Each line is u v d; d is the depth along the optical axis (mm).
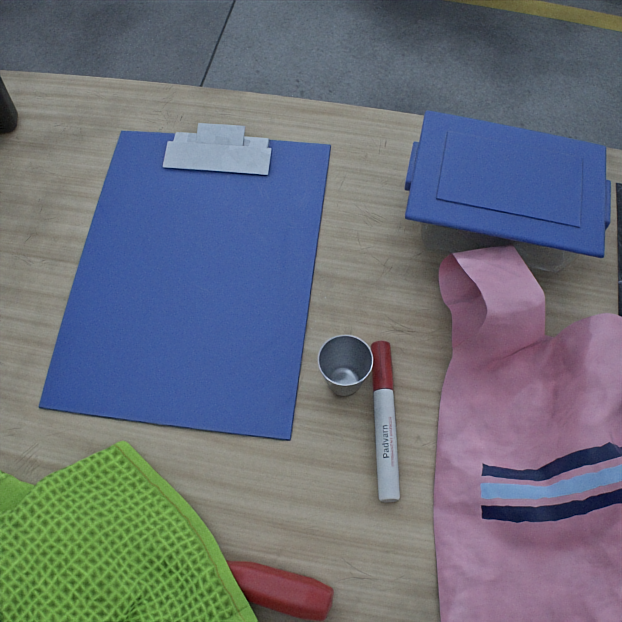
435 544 590
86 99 818
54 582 540
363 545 593
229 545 594
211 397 650
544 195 653
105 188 755
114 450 620
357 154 773
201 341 675
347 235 727
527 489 584
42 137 794
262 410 644
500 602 560
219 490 616
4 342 680
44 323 688
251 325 681
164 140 782
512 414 633
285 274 705
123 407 647
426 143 682
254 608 571
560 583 564
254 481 619
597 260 712
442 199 652
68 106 814
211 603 554
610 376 586
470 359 640
